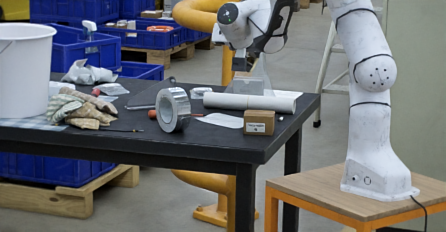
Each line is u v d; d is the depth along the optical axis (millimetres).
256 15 3472
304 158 6444
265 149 3436
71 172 5346
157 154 3508
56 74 4380
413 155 4595
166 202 5644
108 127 3632
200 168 3545
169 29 8814
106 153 3619
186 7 4745
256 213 5424
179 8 4760
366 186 3167
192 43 9140
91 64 5796
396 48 4524
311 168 6257
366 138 3165
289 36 10198
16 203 5484
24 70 3671
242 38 3549
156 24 9061
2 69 3656
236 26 3469
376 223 3019
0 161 5478
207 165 3537
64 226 5278
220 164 3524
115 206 5569
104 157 3624
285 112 3842
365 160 3163
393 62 3082
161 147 3499
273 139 3532
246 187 3507
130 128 3625
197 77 8460
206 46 9510
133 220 5377
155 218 5411
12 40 3617
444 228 4617
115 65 5905
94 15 8797
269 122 3565
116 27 8827
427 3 4445
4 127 3628
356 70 3091
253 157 3426
